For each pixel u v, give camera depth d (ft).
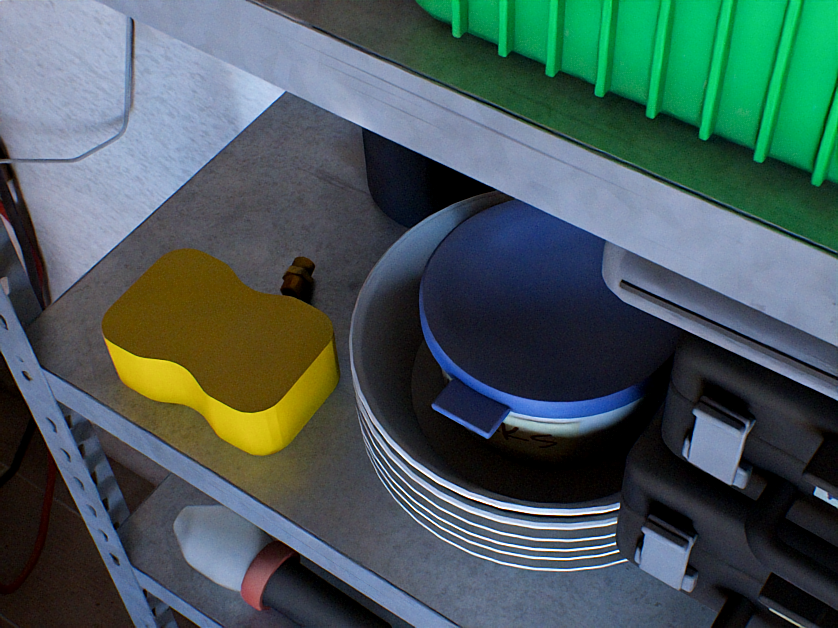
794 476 1.621
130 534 3.396
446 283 2.178
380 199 2.869
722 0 1.082
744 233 1.177
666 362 2.051
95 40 4.329
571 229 2.246
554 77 1.292
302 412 2.519
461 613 2.291
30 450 7.488
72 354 2.689
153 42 4.122
